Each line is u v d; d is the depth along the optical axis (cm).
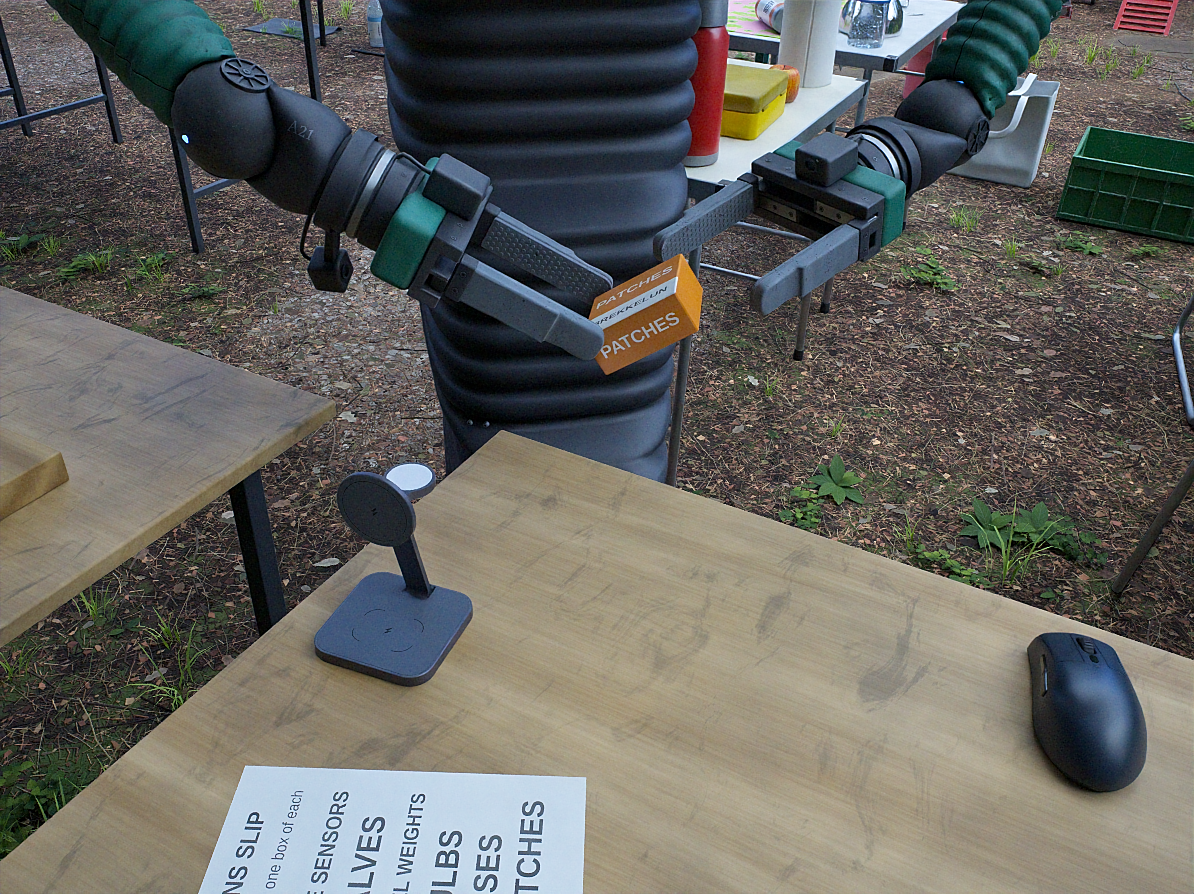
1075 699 64.7
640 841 60.0
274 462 221.1
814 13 211.8
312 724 66.4
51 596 76.1
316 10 592.5
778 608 76.7
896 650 73.5
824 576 79.9
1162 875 59.1
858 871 58.8
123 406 97.2
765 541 83.2
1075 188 345.2
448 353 116.4
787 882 58.1
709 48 165.1
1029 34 80.7
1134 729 63.8
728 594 77.9
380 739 65.6
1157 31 604.6
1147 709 69.5
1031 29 80.6
